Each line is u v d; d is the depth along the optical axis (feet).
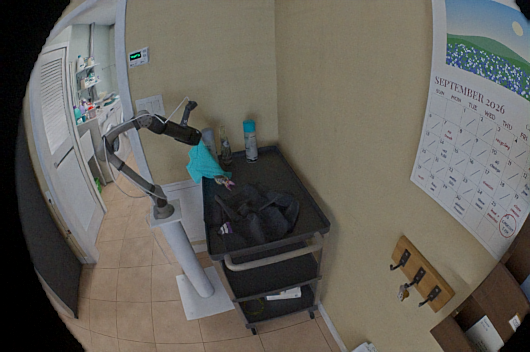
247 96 4.274
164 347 3.082
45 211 2.925
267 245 2.511
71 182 4.572
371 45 1.624
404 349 1.641
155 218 3.140
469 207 1.026
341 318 3.297
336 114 2.446
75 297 2.959
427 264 1.406
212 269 5.205
